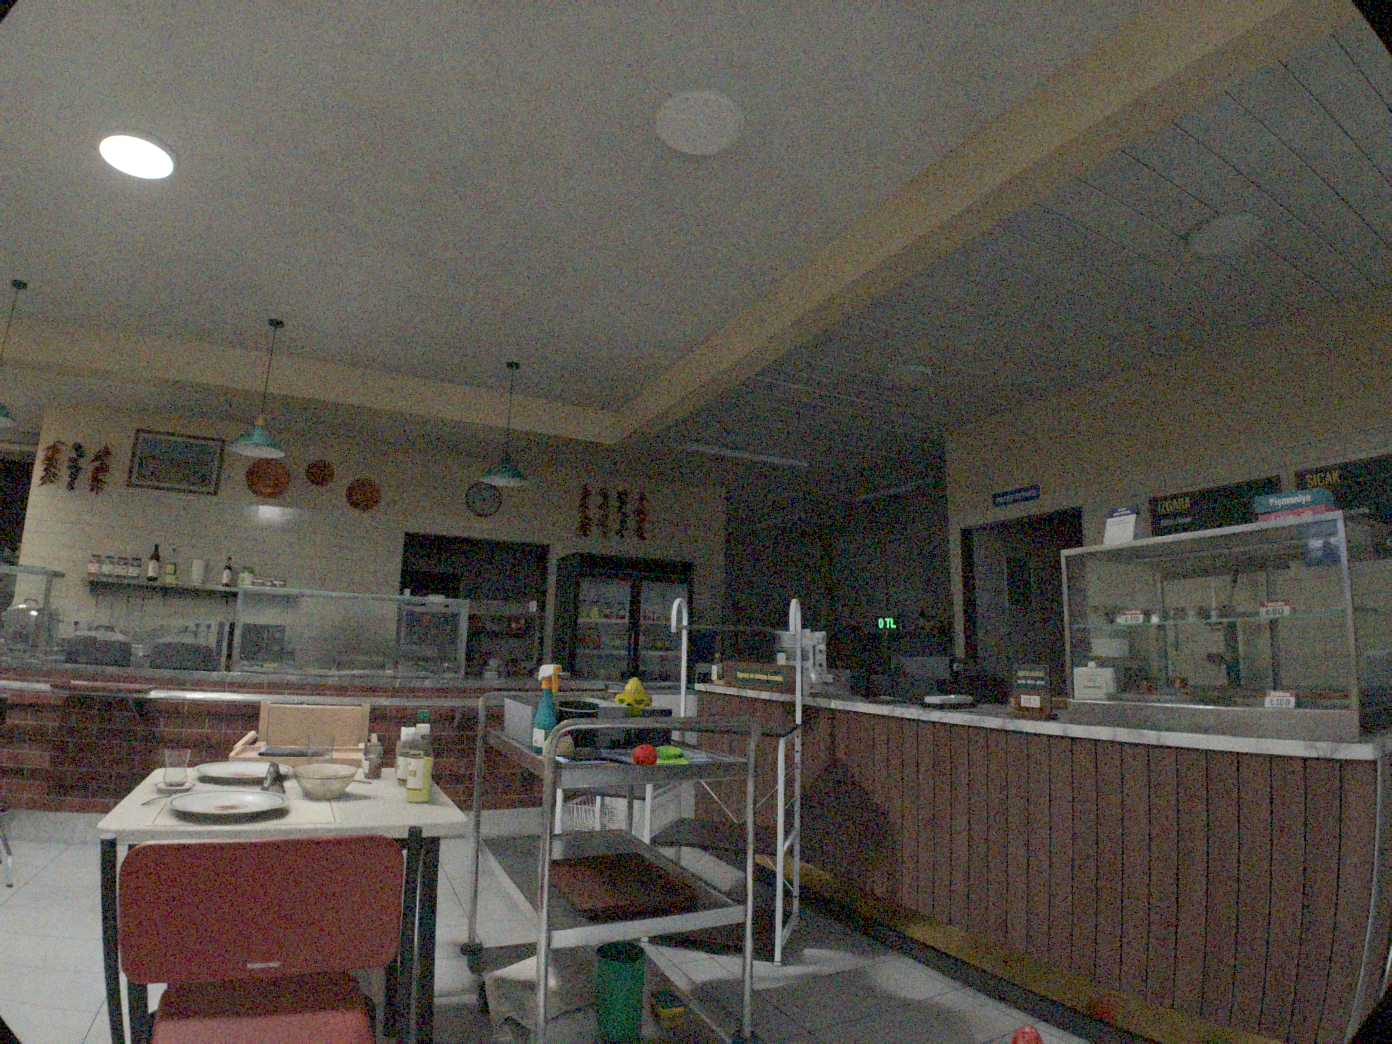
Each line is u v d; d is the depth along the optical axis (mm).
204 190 2763
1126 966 1767
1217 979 1546
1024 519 5089
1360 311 3168
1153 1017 1667
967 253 3175
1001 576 5670
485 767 4104
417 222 3049
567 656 6414
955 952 2295
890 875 2622
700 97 2257
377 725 3886
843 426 5711
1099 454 4527
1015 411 5176
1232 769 1614
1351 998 1235
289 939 950
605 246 3227
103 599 5342
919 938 2447
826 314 3266
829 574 10698
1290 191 2501
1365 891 1285
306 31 1993
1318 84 1933
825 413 5413
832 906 2940
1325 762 1425
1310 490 1653
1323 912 1360
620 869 1928
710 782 3912
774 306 3514
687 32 2034
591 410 5425
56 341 3929
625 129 2466
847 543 11056
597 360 4527
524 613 6759
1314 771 1443
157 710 3421
